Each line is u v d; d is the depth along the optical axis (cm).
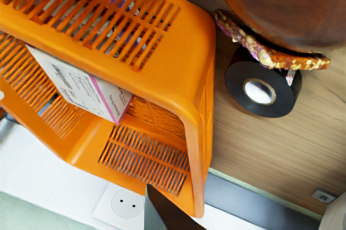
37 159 53.8
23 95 37.1
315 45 17.5
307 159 41.2
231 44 28.4
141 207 53.6
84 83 34.8
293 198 55.0
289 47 18.4
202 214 48.3
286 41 17.5
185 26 25.1
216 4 25.4
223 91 34.8
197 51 24.8
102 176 50.3
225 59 30.3
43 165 53.8
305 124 34.6
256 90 31.0
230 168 53.3
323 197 48.4
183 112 22.0
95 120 50.2
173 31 24.7
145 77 21.6
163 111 43.3
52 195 53.0
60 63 33.0
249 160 47.8
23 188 52.7
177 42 24.4
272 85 28.1
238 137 42.7
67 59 21.8
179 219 9.3
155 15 28.4
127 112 48.9
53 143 45.2
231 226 55.9
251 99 30.9
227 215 56.2
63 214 52.8
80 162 50.2
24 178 53.0
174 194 55.7
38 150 54.1
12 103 36.5
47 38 21.1
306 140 37.3
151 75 23.0
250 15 16.6
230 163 51.5
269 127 37.7
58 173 53.8
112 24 23.7
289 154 41.7
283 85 27.5
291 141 38.7
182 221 9.2
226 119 39.7
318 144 37.2
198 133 24.4
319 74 27.7
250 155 46.2
